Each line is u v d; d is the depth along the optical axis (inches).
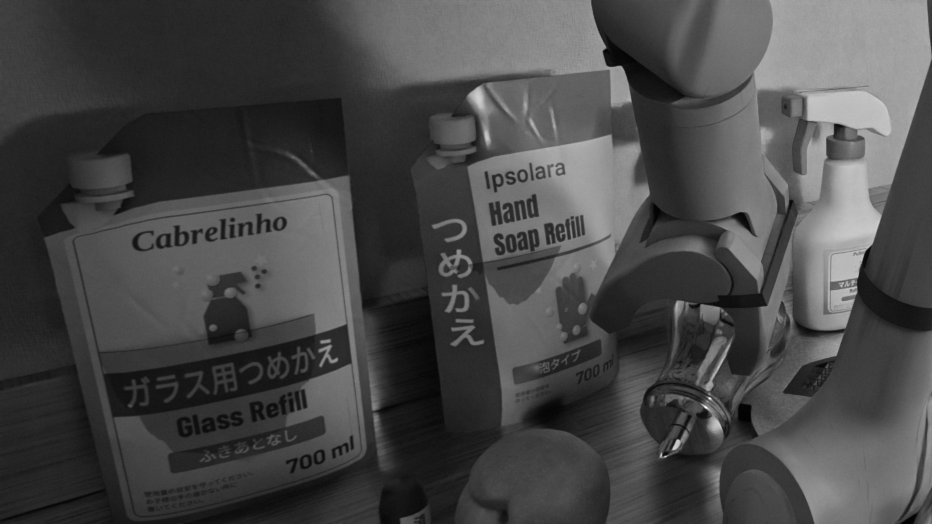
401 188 28.72
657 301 34.76
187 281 22.63
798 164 33.76
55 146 23.18
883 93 41.07
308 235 24.12
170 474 23.02
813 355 32.07
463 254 26.69
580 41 31.51
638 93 19.96
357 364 25.58
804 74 38.00
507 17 29.76
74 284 21.65
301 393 24.36
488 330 27.35
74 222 21.41
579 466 21.46
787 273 25.73
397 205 28.74
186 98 24.72
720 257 21.92
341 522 23.77
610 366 30.61
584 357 29.44
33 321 23.60
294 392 24.24
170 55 24.31
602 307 23.90
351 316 25.25
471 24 29.08
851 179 34.48
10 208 22.87
